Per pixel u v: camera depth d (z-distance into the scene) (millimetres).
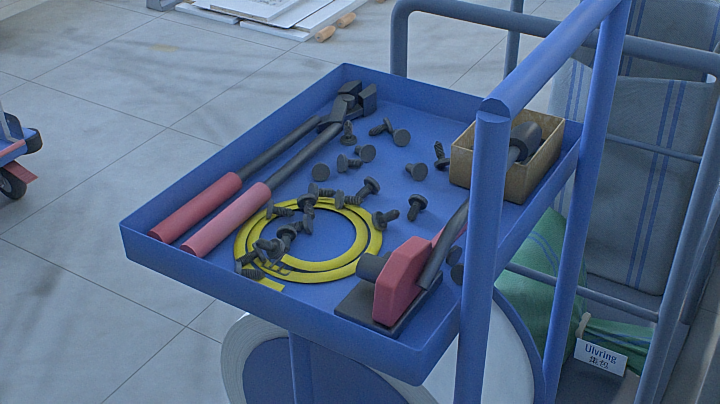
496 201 595
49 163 2201
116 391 1537
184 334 1659
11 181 2006
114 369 1583
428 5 1032
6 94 2534
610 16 781
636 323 1614
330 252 819
